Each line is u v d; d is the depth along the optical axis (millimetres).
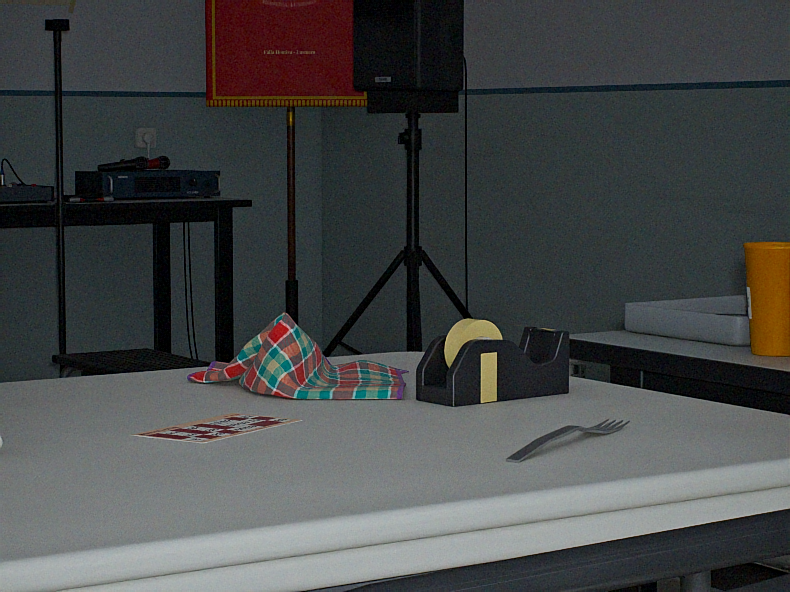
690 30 5604
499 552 1296
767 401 2062
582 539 1335
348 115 7242
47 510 1249
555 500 1315
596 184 6007
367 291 7190
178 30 7048
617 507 1348
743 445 1502
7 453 1467
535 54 6240
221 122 7174
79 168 6874
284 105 6955
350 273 7287
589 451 1474
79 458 1444
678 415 1657
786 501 1442
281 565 1202
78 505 1266
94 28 6865
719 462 1426
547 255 6239
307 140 7386
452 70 5775
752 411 1680
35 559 1111
